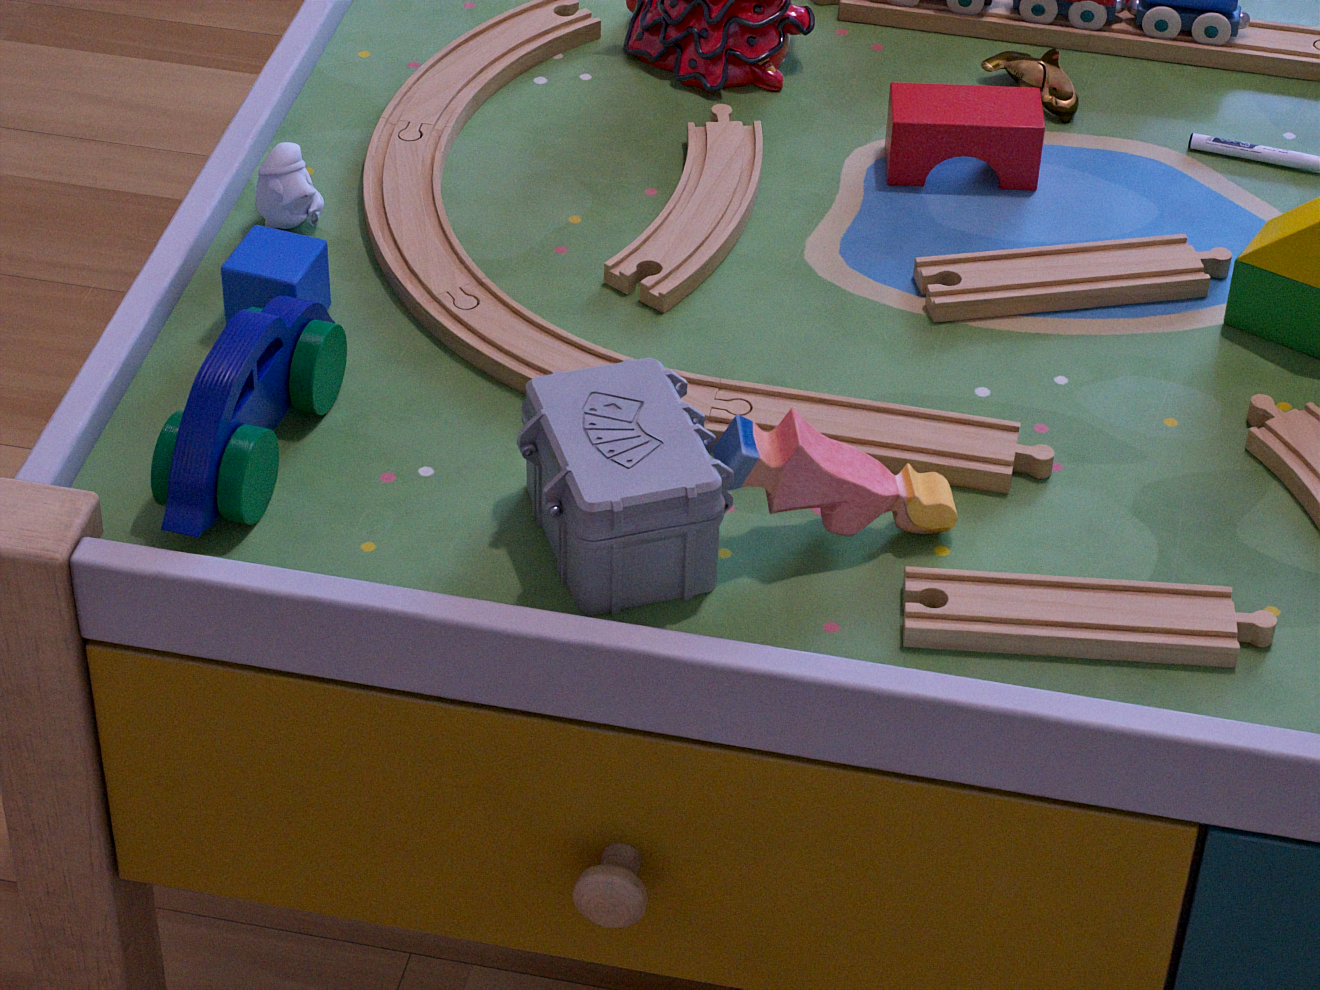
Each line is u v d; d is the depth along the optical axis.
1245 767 1.154
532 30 1.580
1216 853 1.189
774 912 1.270
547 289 1.411
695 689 1.191
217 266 1.420
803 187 1.487
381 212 1.444
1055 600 1.224
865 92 1.561
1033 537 1.274
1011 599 1.224
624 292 1.410
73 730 1.281
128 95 2.393
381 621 1.204
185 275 1.402
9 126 2.352
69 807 1.316
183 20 2.490
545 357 1.349
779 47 1.552
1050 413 1.344
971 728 1.172
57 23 2.481
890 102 1.487
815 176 1.496
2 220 2.247
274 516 1.272
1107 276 1.412
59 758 1.295
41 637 1.246
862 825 1.222
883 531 1.275
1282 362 1.380
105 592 1.228
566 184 1.484
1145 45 1.590
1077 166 1.509
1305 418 1.326
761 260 1.435
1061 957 1.250
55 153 2.322
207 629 1.229
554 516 1.212
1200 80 1.580
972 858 1.221
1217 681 1.205
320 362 1.305
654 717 1.207
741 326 1.392
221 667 1.244
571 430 1.226
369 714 1.242
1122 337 1.392
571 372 1.258
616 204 1.471
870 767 1.199
